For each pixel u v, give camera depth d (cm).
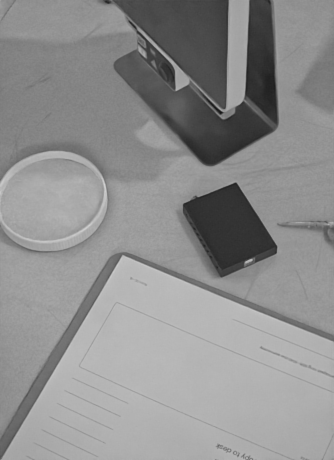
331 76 76.9
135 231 68.8
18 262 67.7
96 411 60.4
